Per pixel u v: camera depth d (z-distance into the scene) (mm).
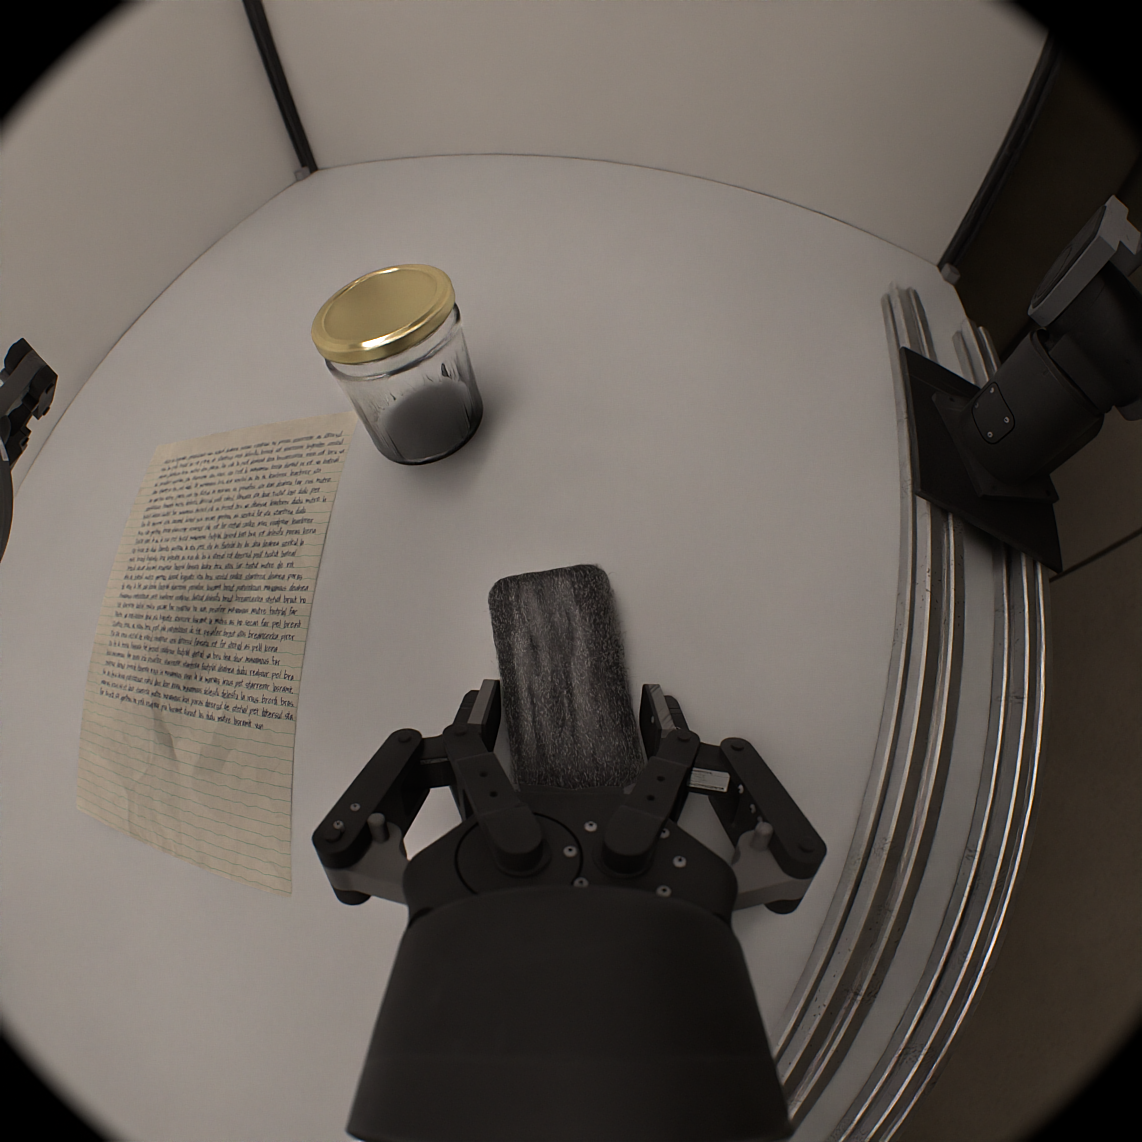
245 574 230
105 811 173
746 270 325
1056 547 187
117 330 351
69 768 181
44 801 168
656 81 307
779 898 95
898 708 184
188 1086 100
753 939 159
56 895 141
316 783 189
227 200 402
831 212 379
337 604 223
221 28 178
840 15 155
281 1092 115
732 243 343
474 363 282
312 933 160
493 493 244
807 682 203
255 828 179
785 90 265
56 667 207
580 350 283
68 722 193
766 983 149
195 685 206
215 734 196
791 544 229
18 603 228
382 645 214
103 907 147
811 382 274
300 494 248
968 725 188
